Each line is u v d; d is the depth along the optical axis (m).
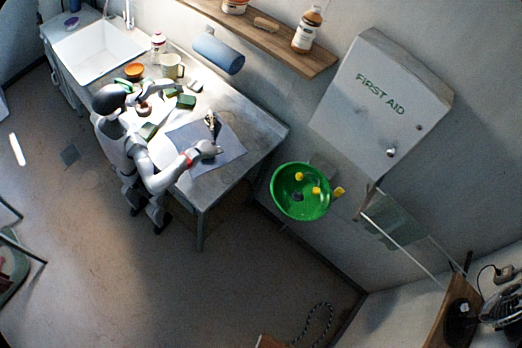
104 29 1.782
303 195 1.325
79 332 1.353
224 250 1.978
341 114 0.957
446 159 0.909
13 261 1.357
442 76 0.737
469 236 1.006
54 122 2.113
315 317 1.856
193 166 1.170
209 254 1.936
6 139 1.855
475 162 0.816
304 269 2.040
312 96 1.183
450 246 1.124
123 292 1.624
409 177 1.091
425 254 1.282
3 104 1.802
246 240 2.057
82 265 1.620
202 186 1.215
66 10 1.864
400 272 1.521
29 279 1.394
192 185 1.206
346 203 1.480
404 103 0.760
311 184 1.362
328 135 1.062
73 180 1.914
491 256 0.923
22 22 1.757
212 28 1.273
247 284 1.887
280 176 1.330
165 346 1.508
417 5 0.639
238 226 2.099
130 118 1.300
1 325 1.064
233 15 0.967
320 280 2.020
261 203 2.123
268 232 2.131
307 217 1.261
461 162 0.864
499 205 0.811
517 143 0.637
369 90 0.819
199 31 1.354
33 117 2.066
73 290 1.501
